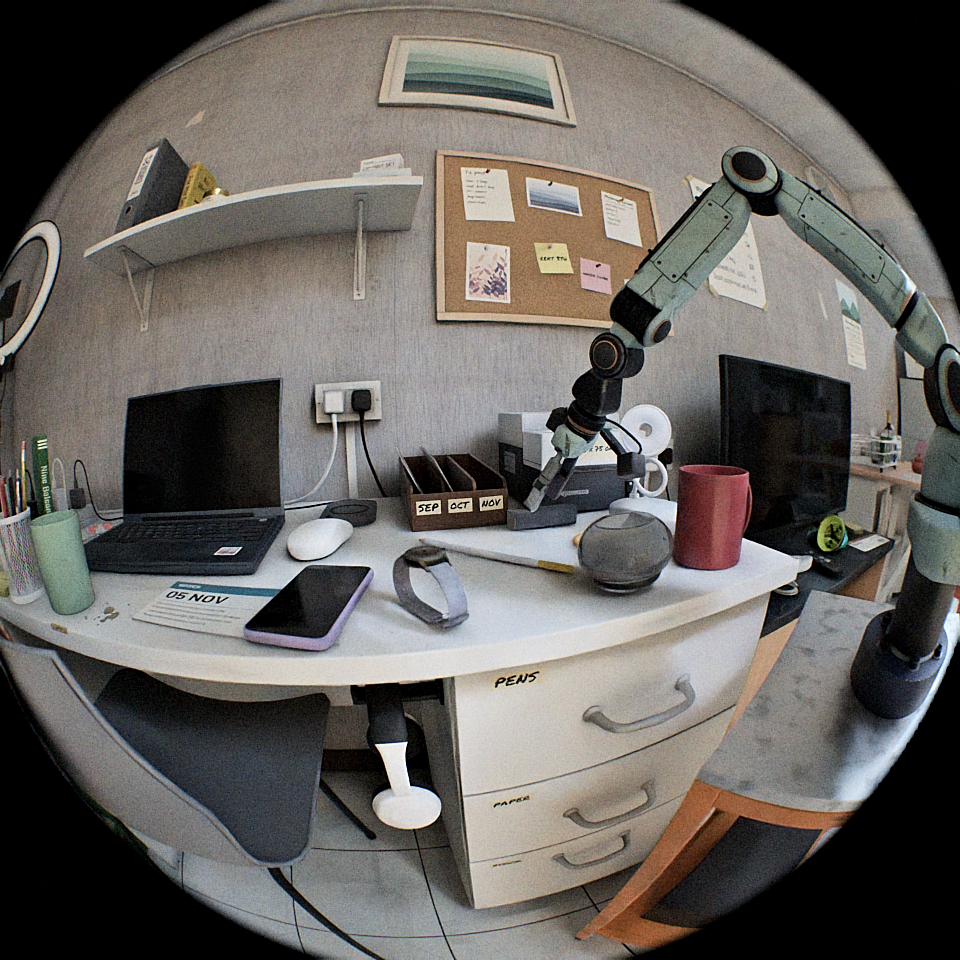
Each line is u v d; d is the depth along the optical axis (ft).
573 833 1.311
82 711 0.375
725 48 1.690
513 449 2.431
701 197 1.018
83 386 2.091
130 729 1.257
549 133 2.633
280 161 2.233
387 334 2.632
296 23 1.727
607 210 2.786
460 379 2.776
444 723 1.334
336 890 1.498
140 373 2.241
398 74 2.231
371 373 2.645
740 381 2.616
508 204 2.622
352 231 2.454
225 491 1.924
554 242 2.745
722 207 0.963
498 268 2.680
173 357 2.300
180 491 1.857
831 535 2.721
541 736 1.147
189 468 1.886
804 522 3.036
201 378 2.378
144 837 0.889
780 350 3.429
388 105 2.299
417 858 1.986
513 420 2.398
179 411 1.906
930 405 0.583
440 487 1.937
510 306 2.744
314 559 1.532
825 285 3.600
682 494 1.339
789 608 2.007
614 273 2.875
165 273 2.170
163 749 1.262
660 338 1.288
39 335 1.807
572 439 1.562
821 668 0.912
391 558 1.558
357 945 0.719
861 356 3.962
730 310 3.211
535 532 1.844
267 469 1.994
